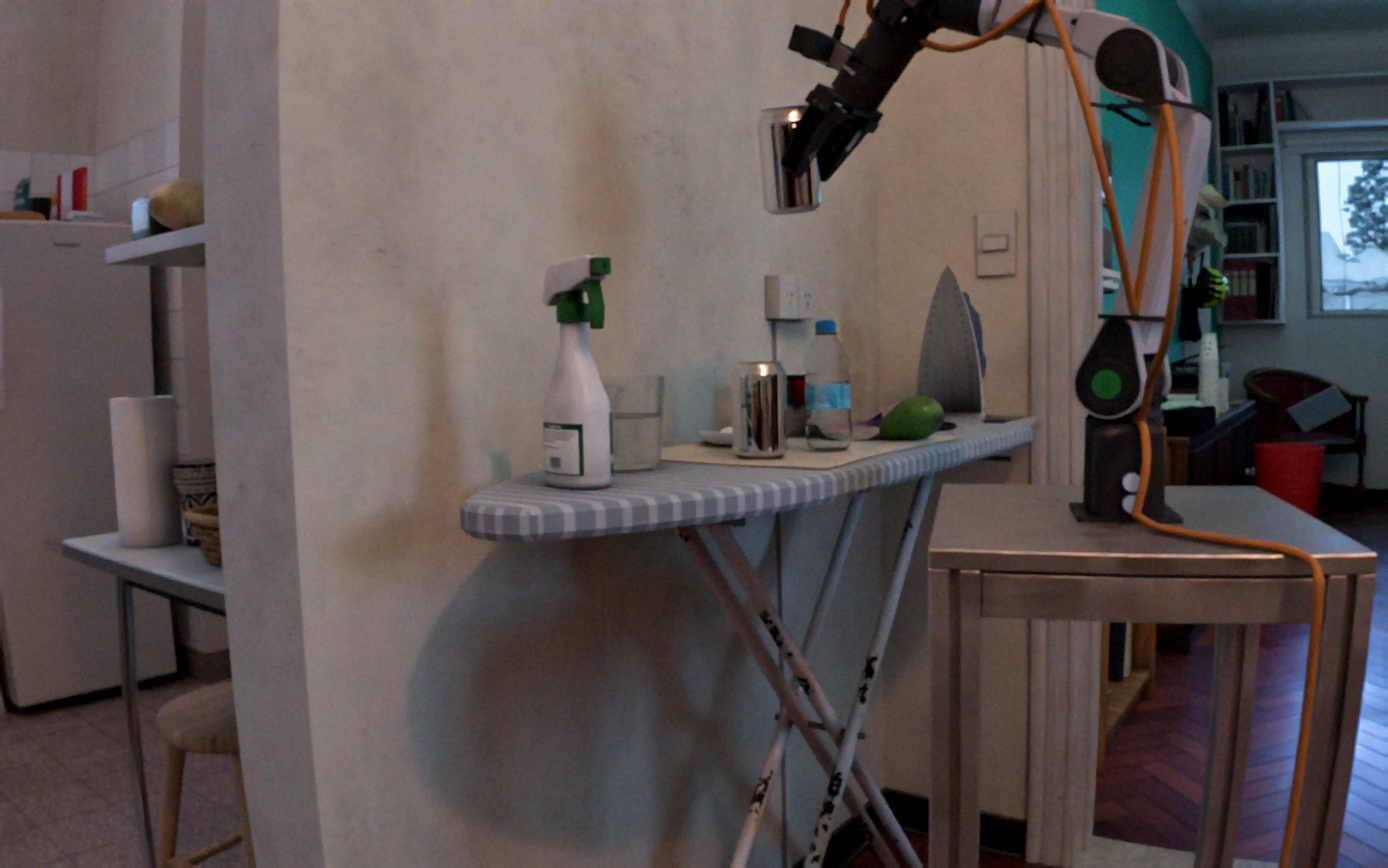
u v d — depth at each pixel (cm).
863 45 101.6
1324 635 69.5
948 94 187.0
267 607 97.9
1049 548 76.1
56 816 198.3
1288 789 203.6
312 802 96.1
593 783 129.6
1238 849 180.3
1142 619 73.4
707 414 149.7
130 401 134.5
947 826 78.3
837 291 184.0
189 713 152.5
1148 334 86.1
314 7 93.6
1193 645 312.3
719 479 98.6
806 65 172.7
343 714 98.1
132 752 144.2
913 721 200.1
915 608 198.2
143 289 289.4
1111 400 86.2
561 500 87.1
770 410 112.7
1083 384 87.8
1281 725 241.4
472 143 110.7
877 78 101.9
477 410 112.0
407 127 103.4
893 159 194.4
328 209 95.9
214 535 120.4
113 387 282.4
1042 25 90.2
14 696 256.7
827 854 182.4
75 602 272.0
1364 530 481.2
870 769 199.4
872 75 101.7
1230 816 103.2
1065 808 181.8
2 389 248.6
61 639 267.6
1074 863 183.6
